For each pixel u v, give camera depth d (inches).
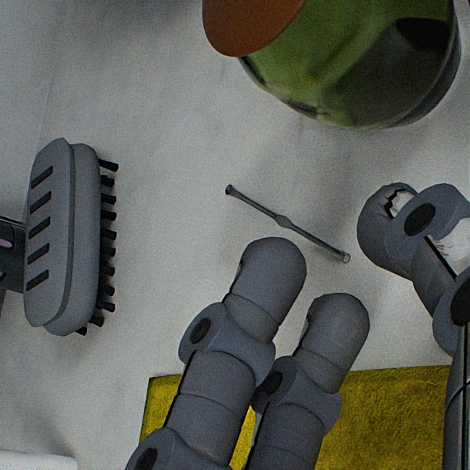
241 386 7.08
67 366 19.61
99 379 18.49
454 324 5.43
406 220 6.57
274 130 15.53
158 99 18.69
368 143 13.71
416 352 12.27
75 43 22.20
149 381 16.75
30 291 18.13
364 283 13.25
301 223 14.56
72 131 21.47
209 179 16.76
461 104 12.45
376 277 13.09
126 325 18.07
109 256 19.07
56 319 17.91
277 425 7.46
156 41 19.18
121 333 18.16
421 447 11.69
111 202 19.15
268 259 7.36
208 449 6.74
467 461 4.67
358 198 13.66
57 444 19.33
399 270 6.87
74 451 18.74
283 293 7.39
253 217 15.55
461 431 4.84
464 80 12.48
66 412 19.28
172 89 18.34
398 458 11.95
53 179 18.27
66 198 17.99
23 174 22.85
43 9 22.69
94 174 18.63
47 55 22.92
